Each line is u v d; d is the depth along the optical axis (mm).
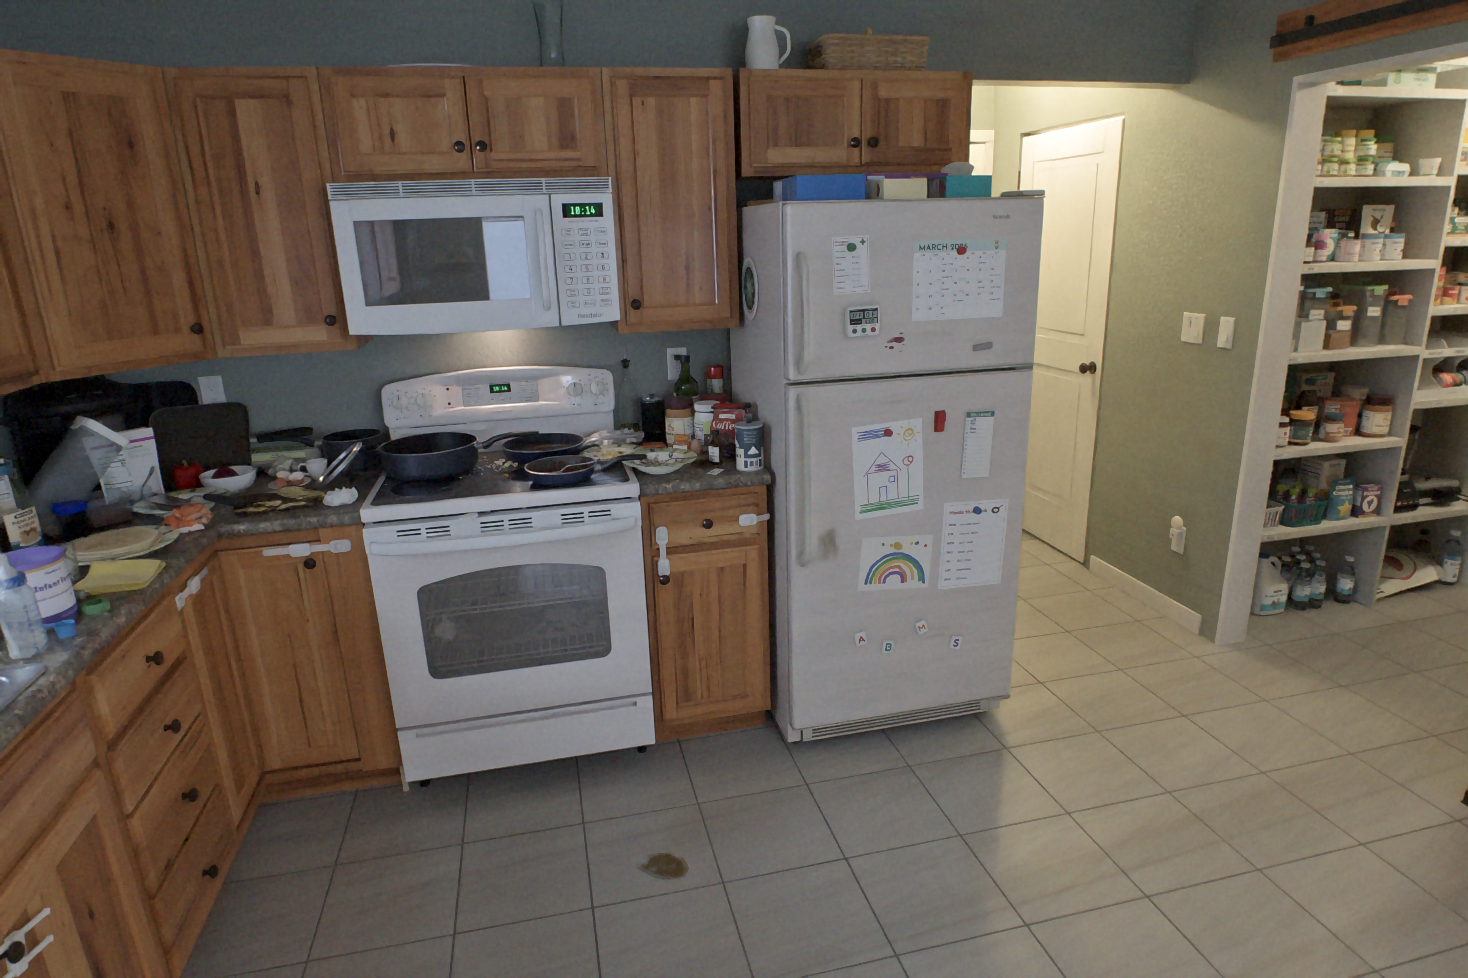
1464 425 3724
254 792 2388
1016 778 2576
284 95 2261
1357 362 3564
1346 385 3564
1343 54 2581
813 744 2784
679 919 2085
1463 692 2937
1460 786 2453
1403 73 3018
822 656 2608
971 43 2965
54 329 2056
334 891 2204
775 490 2592
